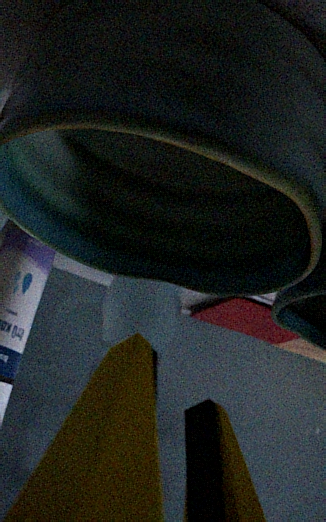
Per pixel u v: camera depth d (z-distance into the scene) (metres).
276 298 0.186
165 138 0.095
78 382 0.484
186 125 0.095
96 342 0.503
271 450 0.551
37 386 0.466
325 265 0.159
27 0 0.152
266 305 0.423
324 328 0.235
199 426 0.065
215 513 0.051
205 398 0.535
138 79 0.099
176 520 0.481
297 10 0.130
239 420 0.545
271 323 0.456
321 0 0.123
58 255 0.450
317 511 0.553
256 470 0.536
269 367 0.580
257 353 0.578
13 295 0.369
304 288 0.164
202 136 0.095
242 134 0.100
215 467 0.057
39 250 0.389
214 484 0.055
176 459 0.502
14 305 0.368
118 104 0.097
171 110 0.096
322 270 0.159
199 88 0.099
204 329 0.558
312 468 0.567
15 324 0.366
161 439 0.502
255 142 0.101
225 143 0.097
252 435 0.546
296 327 0.225
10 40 0.176
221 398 0.543
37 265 0.387
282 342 0.515
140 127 0.095
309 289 0.161
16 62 0.190
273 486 0.538
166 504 0.482
